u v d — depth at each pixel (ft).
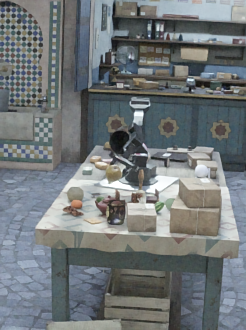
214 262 8.902
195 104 23.197
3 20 22.904
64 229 8.686
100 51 25.933
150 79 29.160
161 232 8.760
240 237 16.536
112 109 23.427
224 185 11.428
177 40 29.892
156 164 12.818
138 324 9.712
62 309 9.181
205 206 8.738
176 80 29.114
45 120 22.112
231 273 14.140
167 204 9.780
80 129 23.720
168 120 23.404
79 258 9.020
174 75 29.248
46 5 22.383
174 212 8.694
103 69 25.990
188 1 29.453
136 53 30.122
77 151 23.920
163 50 29.996
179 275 12.197
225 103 23.133
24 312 11.734
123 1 29.594
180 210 8.672
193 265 8.961
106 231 8.694
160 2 29.526
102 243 8.665
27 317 11.543
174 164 12.888
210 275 8.949
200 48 29.362
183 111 23.321
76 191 9.890
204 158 12.532
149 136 23.588
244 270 14.314
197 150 13.194
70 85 23.368
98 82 25.927
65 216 9.249
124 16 28.939
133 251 8.670
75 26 22.890
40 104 23.547
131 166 9.874
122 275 12.071
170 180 11.451
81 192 9.938
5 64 23.243
